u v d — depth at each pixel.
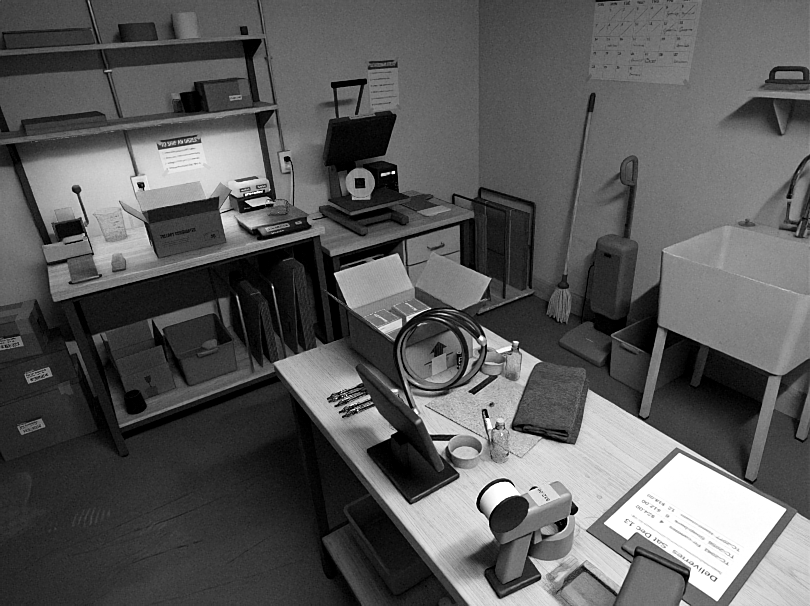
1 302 2.640
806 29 2.089
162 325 3.106
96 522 2.225
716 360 2.797
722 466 2.303
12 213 2.539
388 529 1.839
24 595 1.945
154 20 2.577
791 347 1.918
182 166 2.866
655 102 2.684
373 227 3.054
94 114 2.405
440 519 1.027
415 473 1.114
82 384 2.707
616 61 2.794
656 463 1.122
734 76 2.349
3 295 2.634
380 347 1.433
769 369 1.997
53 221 2.639
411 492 1.069
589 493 1.062
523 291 3.780
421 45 3.373
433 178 3.775
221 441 2.629
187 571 1.995
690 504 1.018
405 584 1.619
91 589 1.951
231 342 2.764
